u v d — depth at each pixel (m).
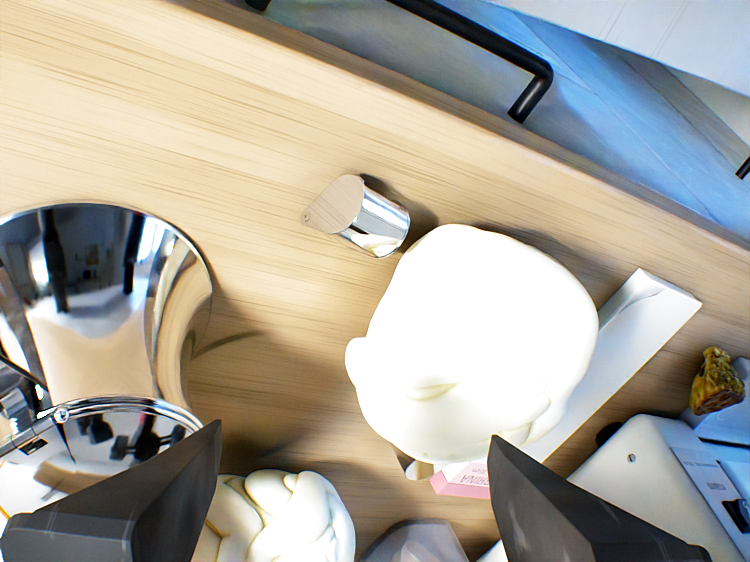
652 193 0.507
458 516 0.653
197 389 0.444
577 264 0.490
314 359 0.461
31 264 0.326
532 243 0.462
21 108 0.302
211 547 0.450
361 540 0.622
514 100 0.552
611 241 0.487
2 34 0.280
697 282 0.554
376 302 0.448
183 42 0.310
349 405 0.501
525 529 0.215
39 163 0.321
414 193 0.406
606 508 0.196
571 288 0.393
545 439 0.593
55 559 0.170
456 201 0.420
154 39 0.305
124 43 0.301
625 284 0.520
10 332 0.318
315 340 0.451
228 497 0.459
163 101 0.324
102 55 0.301
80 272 0.330
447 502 0.630
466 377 0.382
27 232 0.329
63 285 0.326
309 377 0.470
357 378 0.413
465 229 0.401
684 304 0.542
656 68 1.363
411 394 0.398
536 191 0.436
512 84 0.587
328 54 0.353
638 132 0.745
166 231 0.361
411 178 0.399
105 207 0.342
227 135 0.346
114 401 0.300
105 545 0.168
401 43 0.501
